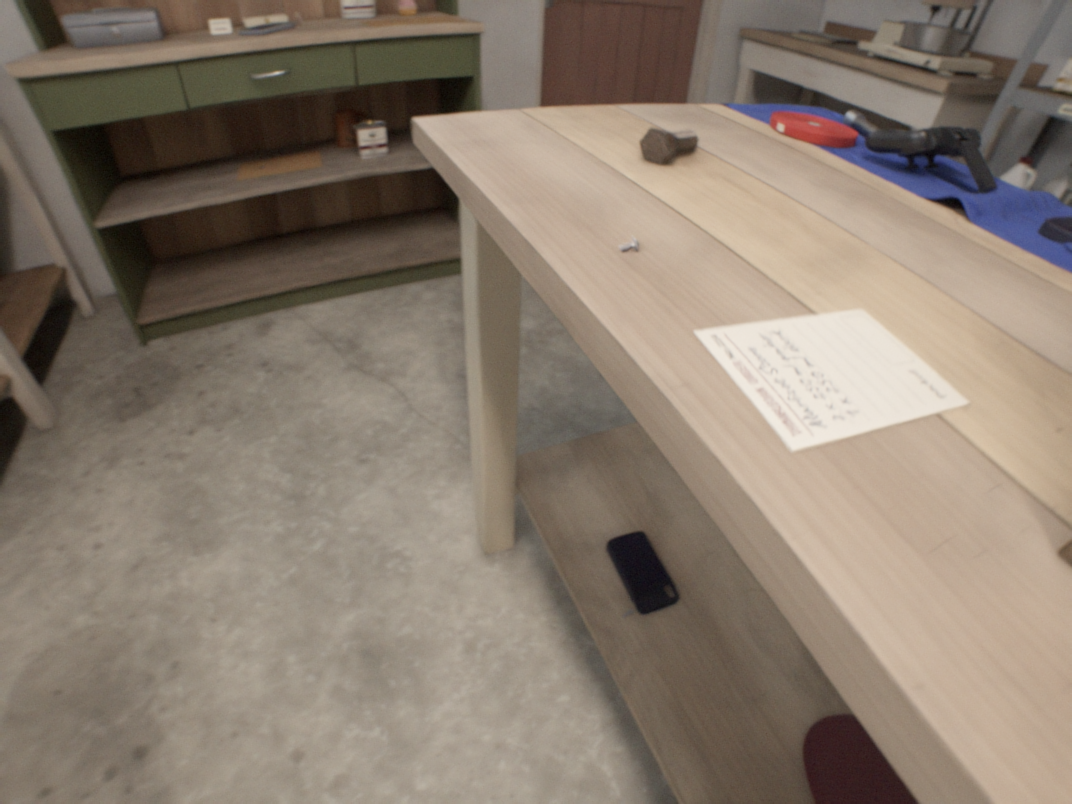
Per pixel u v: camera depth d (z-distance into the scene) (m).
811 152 0.681
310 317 1.903
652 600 0.911
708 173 0.572
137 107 1.323
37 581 1.099
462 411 1.574
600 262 0.403
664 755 0.735
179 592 1.114
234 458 1.410
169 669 0.988
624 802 0.866
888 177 0.631
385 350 1.771
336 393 1.613
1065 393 0.316
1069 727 0.168
